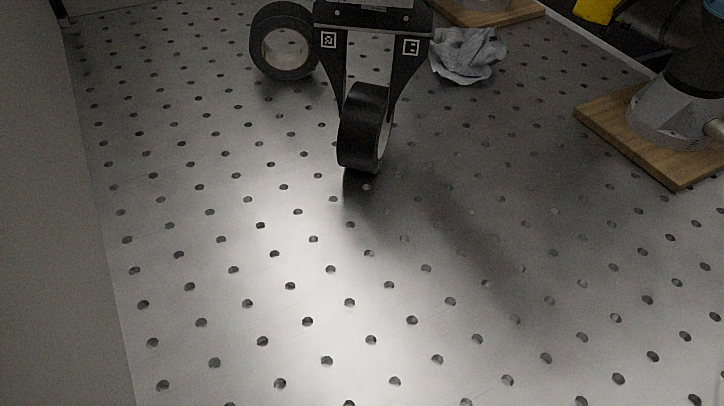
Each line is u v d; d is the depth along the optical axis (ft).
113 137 2.342
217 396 1.516
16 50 1.624
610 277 1.863
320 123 2.468
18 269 0.955
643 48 5.516
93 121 2.420
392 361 1.609
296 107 2.545
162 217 2.007
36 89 1.711
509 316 1.736
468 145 2.374
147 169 2.198
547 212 2.085
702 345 1.680
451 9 3.242
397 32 1.812
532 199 2.136
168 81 2.675
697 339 1.695
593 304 1.779
